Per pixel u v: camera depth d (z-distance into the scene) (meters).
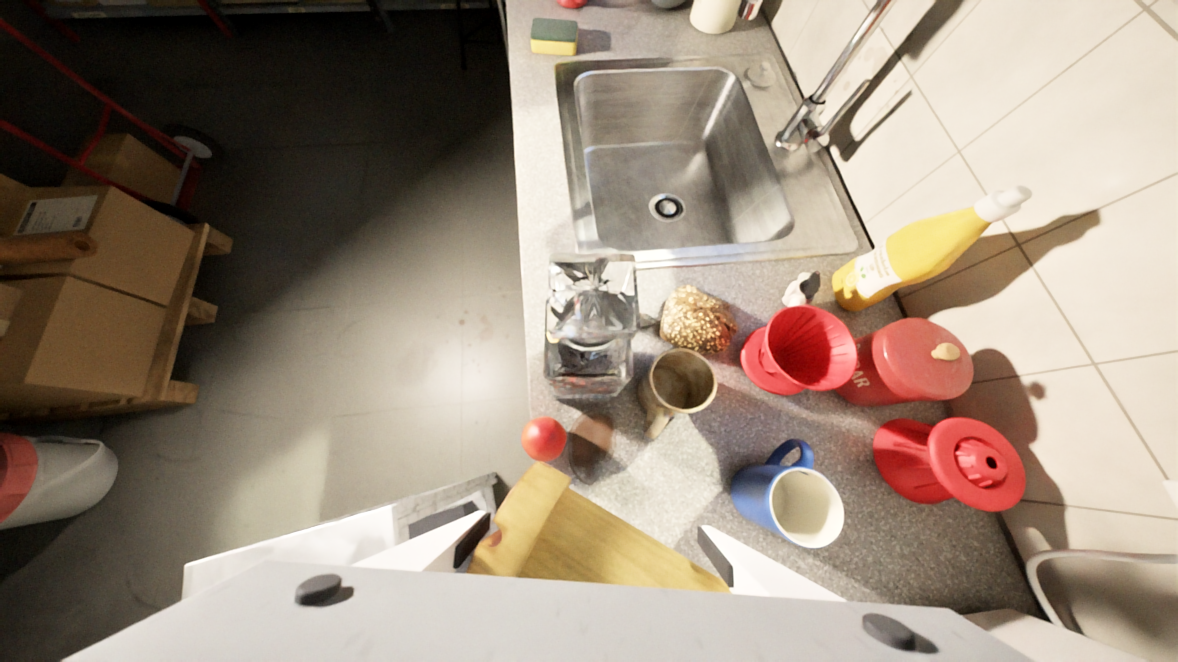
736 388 0.479
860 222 0.600
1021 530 0.414
